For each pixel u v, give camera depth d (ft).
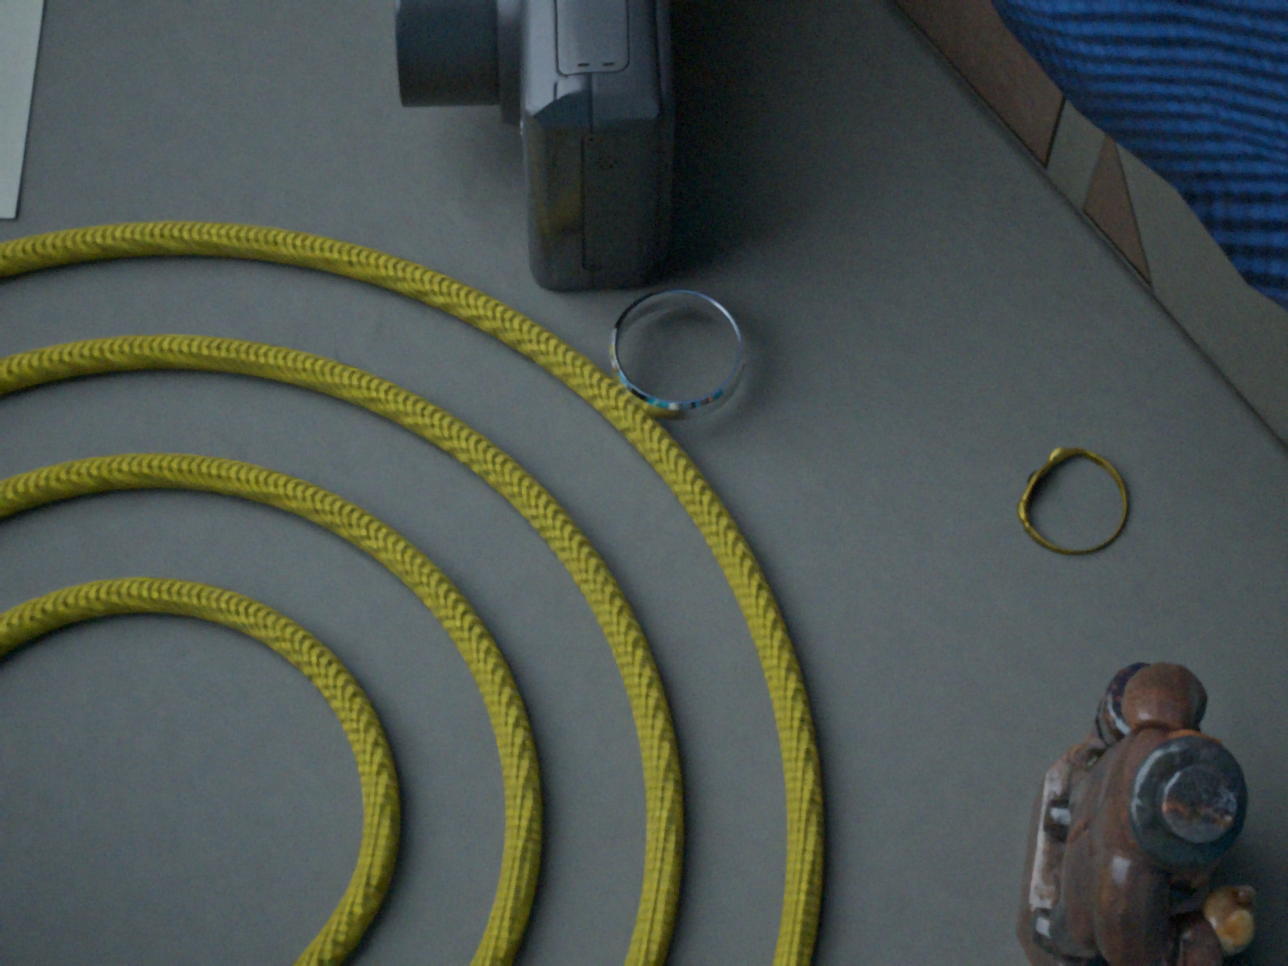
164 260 1.628
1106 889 1.251
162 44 1.688
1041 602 1.551
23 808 1.492
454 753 1.510
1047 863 1.442
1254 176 1.262
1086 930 1.340
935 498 1.576
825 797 1.504
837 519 1.569
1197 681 1.299
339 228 1.638
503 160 1.659
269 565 1.552
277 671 1.527
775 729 1.519
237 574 1.549
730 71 1.687
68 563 1.550
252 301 1.618
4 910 1.469
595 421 1.591
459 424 1.568
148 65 1.682
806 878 1.465
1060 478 1.582
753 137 1.668
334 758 1.507
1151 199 1.572
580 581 1.535
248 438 1.583
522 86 1.465
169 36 1.691
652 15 1.474
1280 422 1.590
